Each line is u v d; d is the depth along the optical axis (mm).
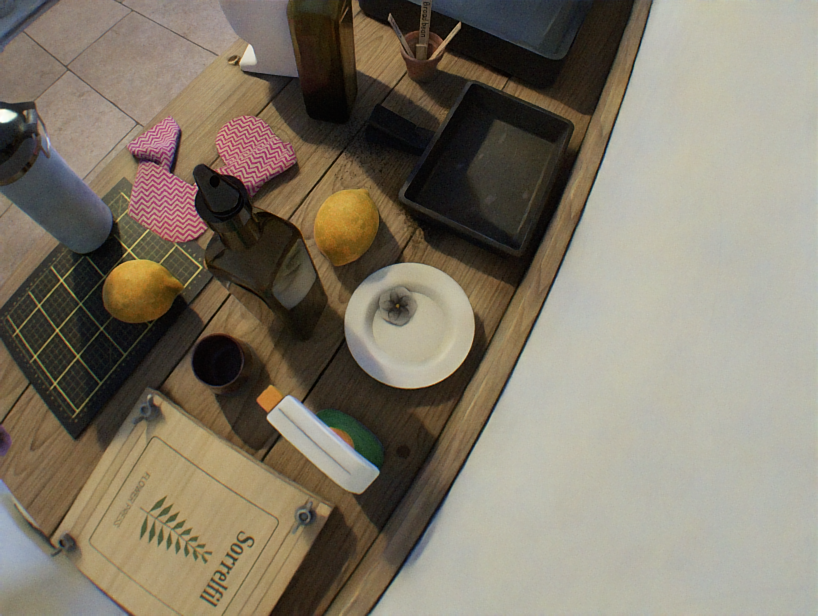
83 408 424
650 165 291
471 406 376
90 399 433
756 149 140
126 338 486
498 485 221
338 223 532
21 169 388
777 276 94
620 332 190
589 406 173
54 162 439
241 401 462
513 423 281
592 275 305
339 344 513
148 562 309
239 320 520
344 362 500
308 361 498
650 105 387
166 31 2069
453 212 622
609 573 80
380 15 830
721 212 147
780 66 143
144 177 611
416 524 310
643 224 243
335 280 560
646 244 220
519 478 197
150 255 555
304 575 348
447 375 479
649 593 62
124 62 1941
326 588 341
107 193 604
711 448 81
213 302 531
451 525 252
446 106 734
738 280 113
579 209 501
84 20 2113
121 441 387
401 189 586
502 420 318
